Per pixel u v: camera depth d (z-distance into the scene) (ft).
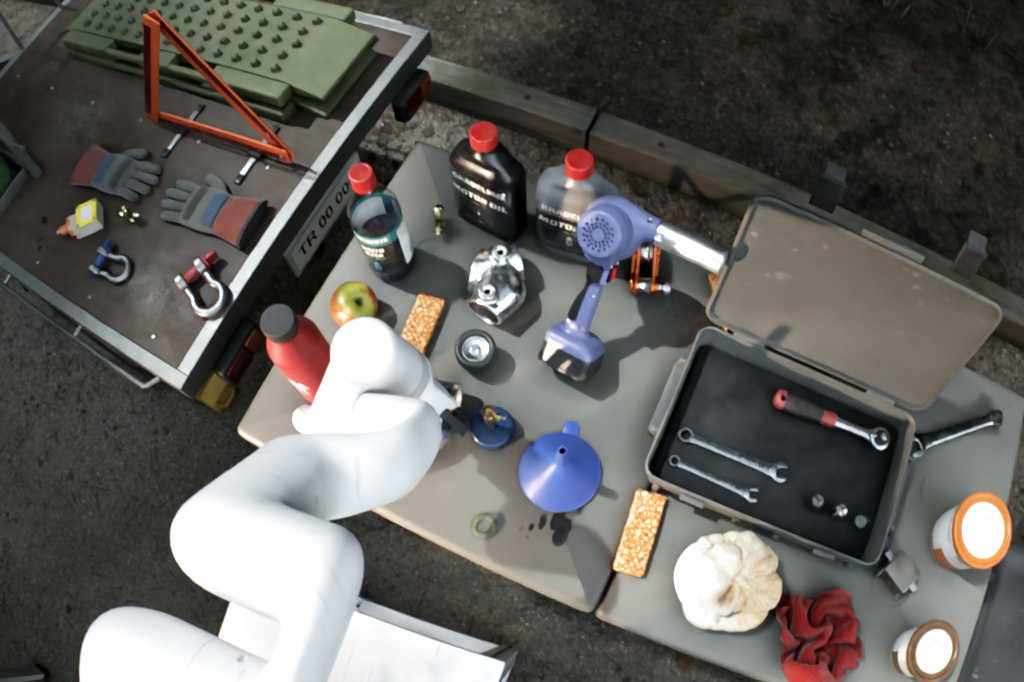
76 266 4.396
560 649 5.147
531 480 3.195
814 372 3.209
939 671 2.528
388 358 2.354
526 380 3.485
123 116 4.972
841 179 2.554
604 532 3.162
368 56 4.970
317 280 6.577
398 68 4.955
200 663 1.312
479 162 3.302
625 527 3.138
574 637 5.182
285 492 1.684
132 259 4.389
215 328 4.140
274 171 4.618
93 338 5.924
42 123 5.048
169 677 1.271
